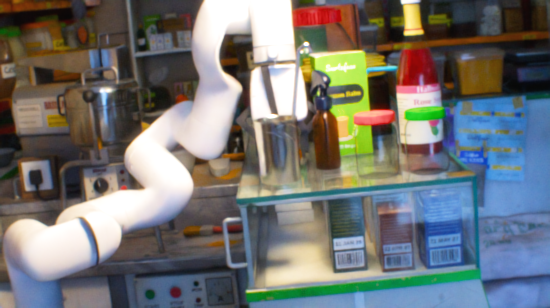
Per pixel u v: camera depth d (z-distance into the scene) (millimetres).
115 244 1558
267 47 1536
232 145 4946
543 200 3514
